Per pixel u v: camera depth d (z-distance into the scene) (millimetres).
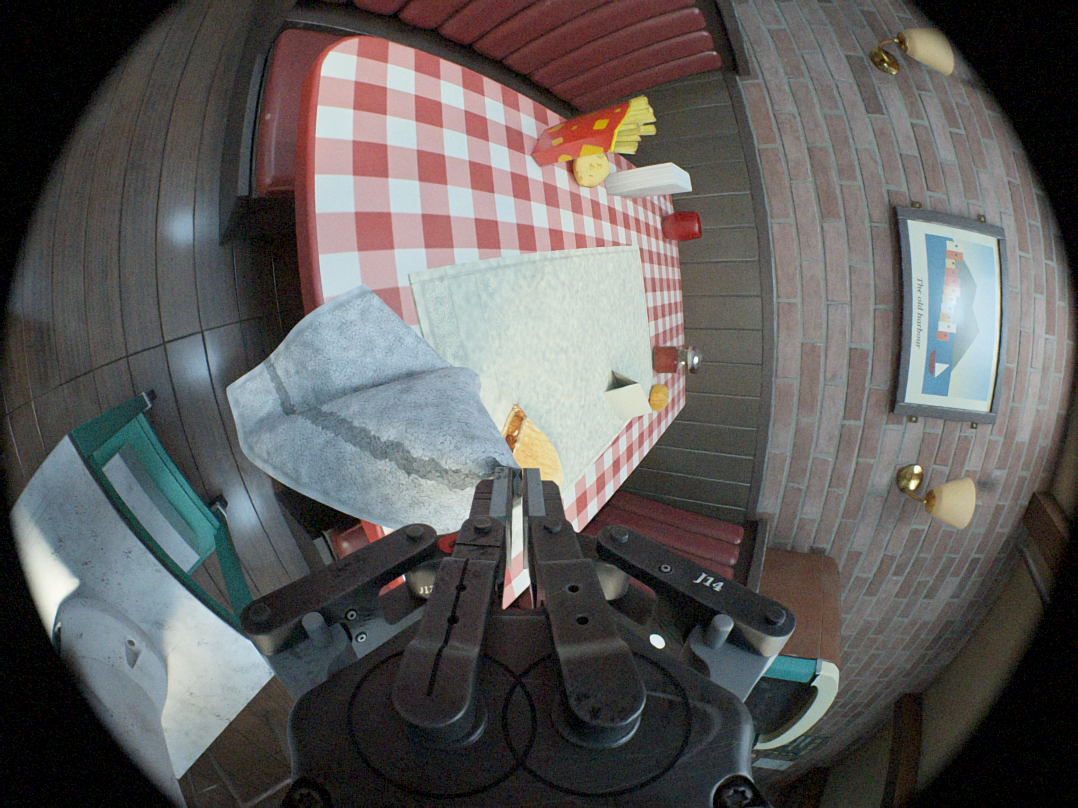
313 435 172
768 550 977
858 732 773
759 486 982
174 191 410
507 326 365
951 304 462
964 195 324
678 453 1128
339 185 201
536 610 69
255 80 284
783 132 621
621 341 606
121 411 248
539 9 404
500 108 318
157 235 408
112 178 235
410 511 163
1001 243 268
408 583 88
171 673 136
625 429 661
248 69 293
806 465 875
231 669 202
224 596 590
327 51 149
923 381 575
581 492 537
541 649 57
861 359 701
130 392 412
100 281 297
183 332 523
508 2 369
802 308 776
